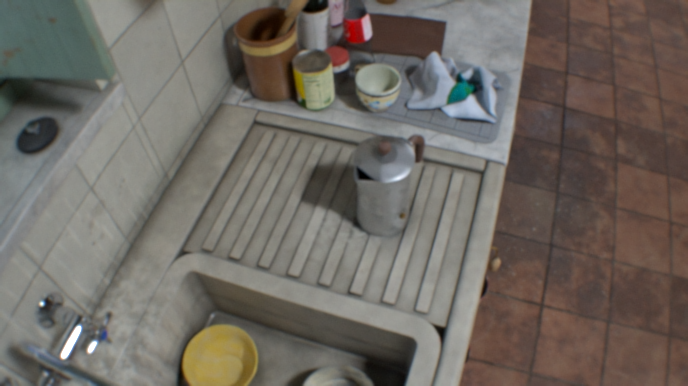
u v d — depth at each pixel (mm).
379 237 894
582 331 1644
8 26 555
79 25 537
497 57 1137
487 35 1185
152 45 826
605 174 2013
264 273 860
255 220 929
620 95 2273
